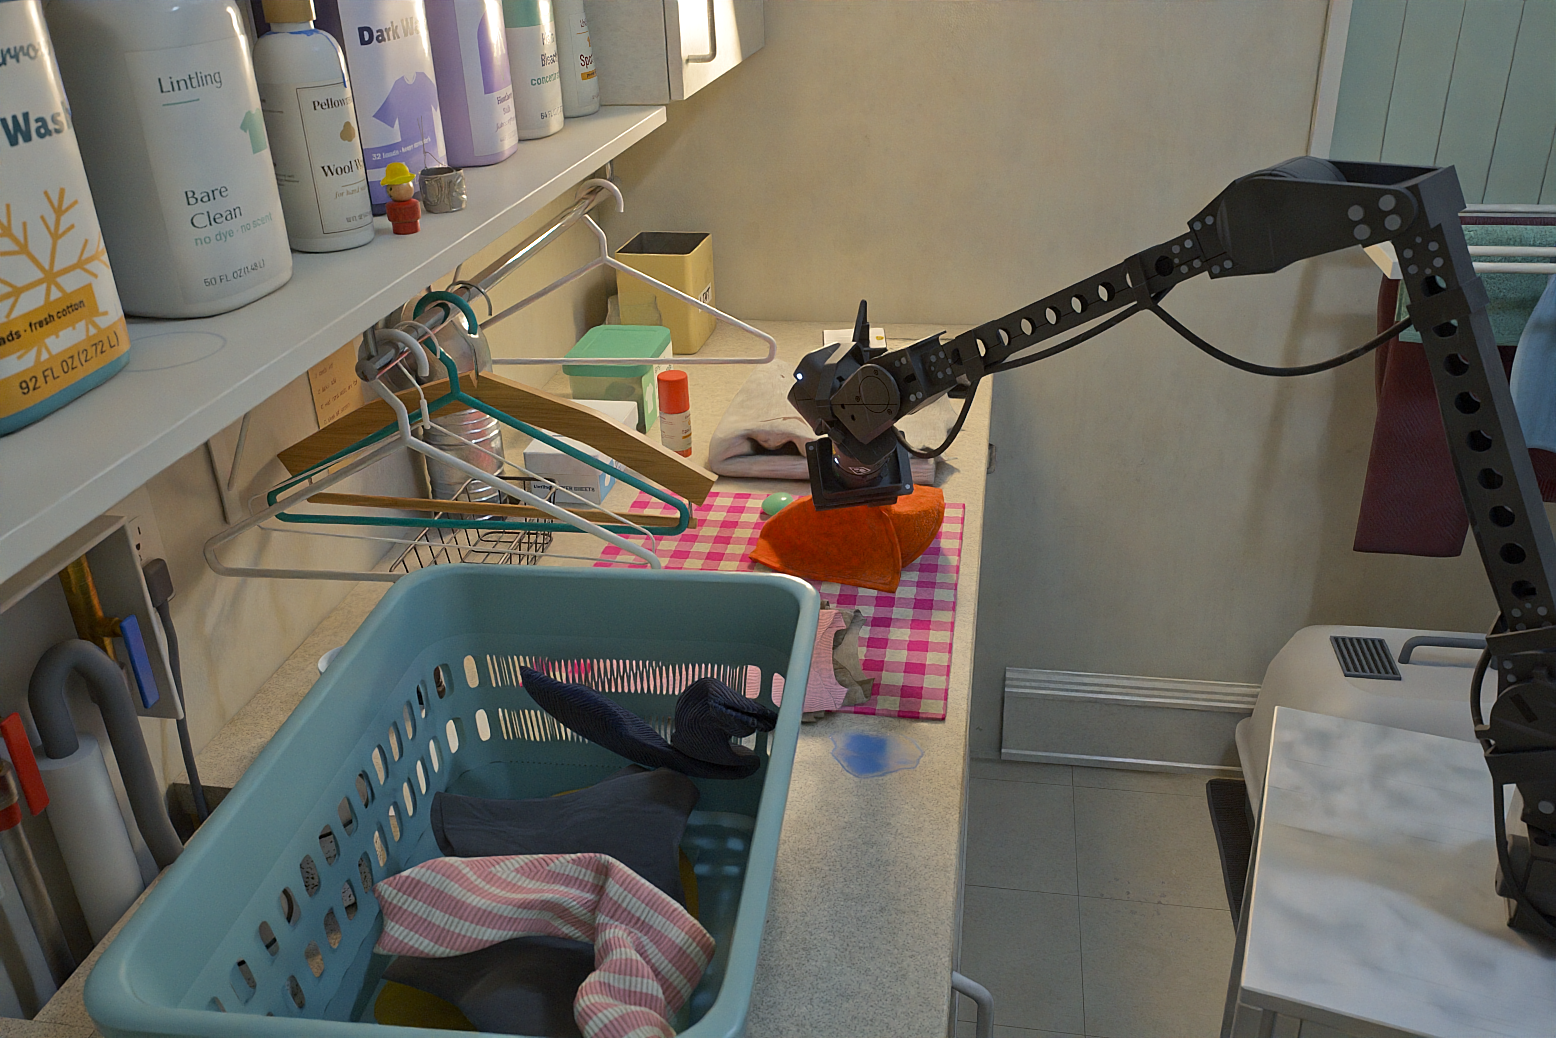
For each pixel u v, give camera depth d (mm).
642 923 768
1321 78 1938
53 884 1008
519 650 1042
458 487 1571
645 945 755
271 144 956
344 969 874
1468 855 971
